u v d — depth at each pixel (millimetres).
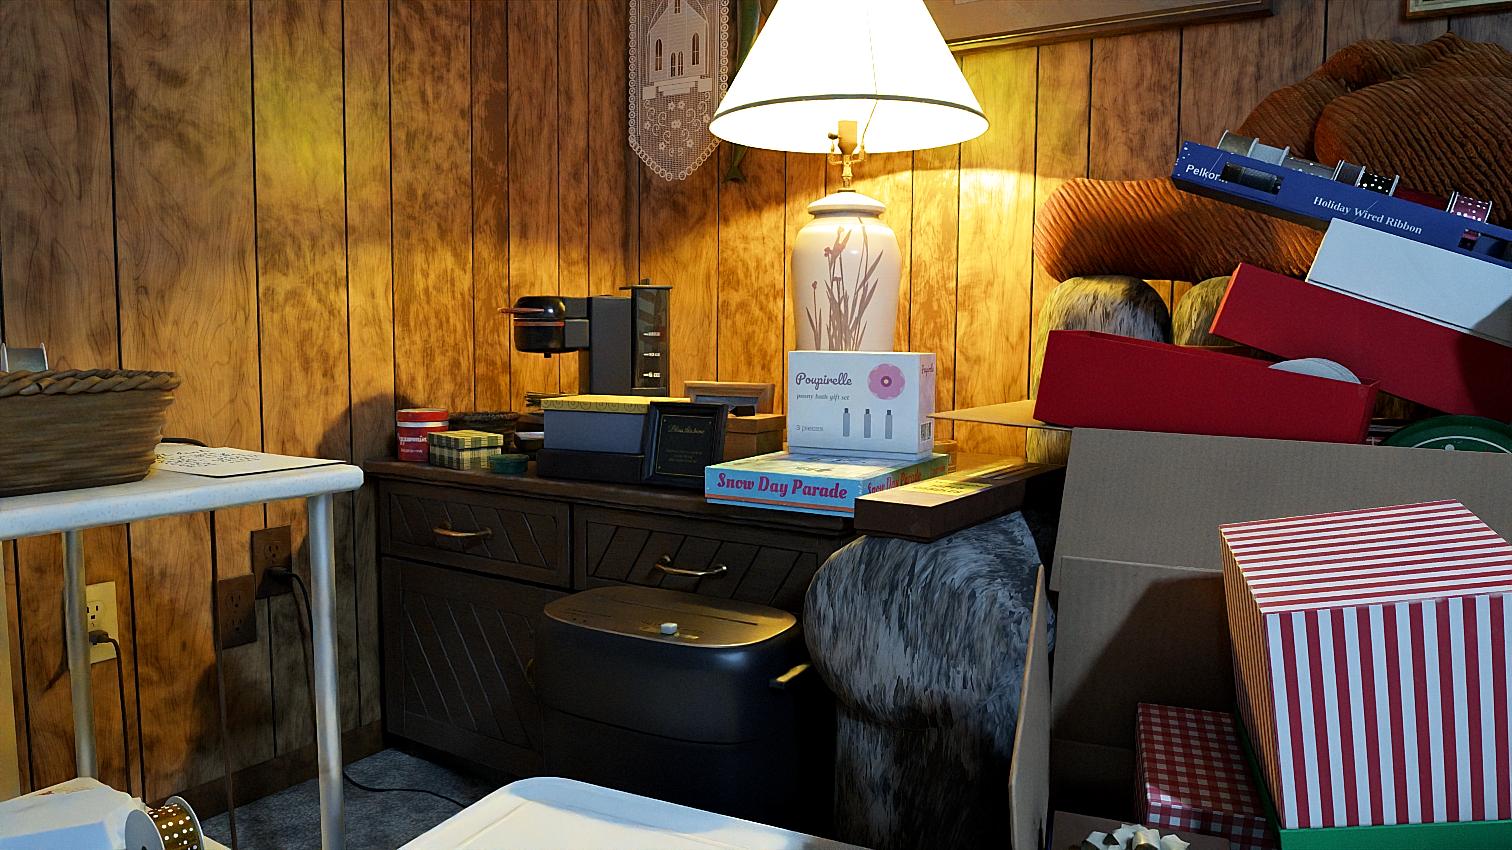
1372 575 563
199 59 1564
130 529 1520
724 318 2303
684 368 2372
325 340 1781
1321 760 559
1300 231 1451
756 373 2269
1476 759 538
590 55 2299
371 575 1889
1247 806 630
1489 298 1111
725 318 2302
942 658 990
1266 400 1013
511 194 2126
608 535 1541
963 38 1942
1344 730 552
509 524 1652
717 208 2292
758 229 2239
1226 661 743
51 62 1390
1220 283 1495
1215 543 1005
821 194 2151
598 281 2367
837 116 1957
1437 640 528
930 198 2023
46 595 1426
